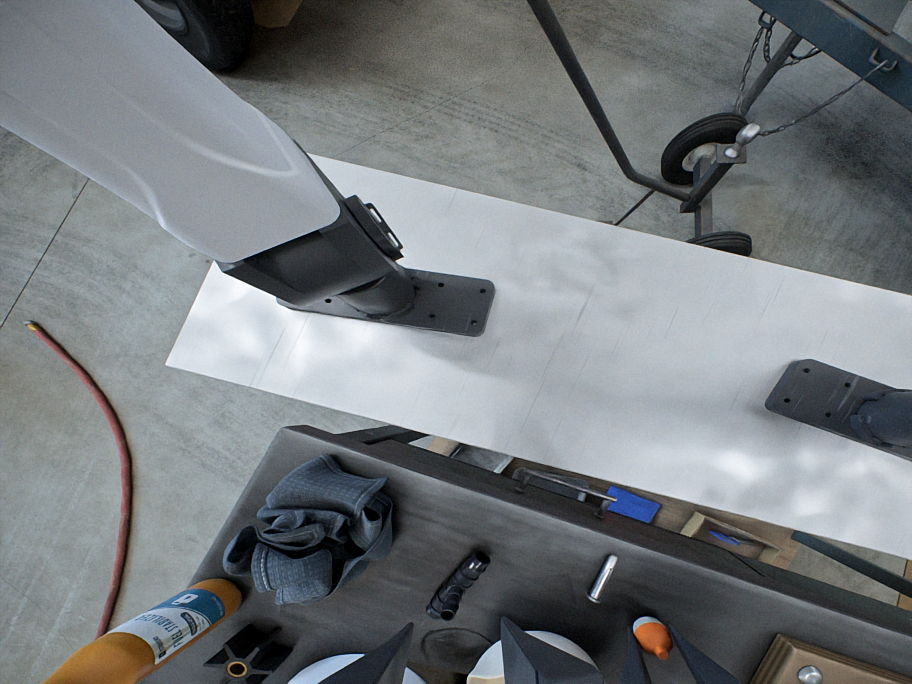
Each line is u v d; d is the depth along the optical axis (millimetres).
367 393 283
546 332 281
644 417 277
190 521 1163
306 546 243
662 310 278
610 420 278
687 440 276
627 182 1149
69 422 1182
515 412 280
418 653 280
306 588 233
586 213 1151
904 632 276
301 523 234
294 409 1162
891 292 274
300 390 285
